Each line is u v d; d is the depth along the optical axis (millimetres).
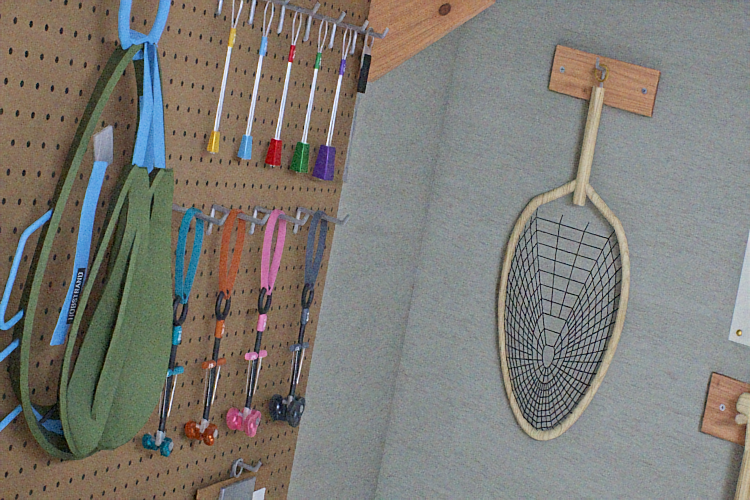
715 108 2360
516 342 2513
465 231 2551
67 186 1331
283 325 2029
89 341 1409
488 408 2537
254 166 1839
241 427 1874
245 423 1844
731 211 2352
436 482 2582
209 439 1748
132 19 1501
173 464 1798
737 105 2345
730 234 2353
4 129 1335
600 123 2443
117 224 1501
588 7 2449
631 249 2423
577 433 2469
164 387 1734
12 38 1319
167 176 1422
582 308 2461
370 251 2352
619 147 2429
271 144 1817
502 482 2528
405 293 2558
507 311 2519
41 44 1362
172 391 1756
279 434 2096
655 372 2409
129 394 1486
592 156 2412
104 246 1340
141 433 1704
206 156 1713
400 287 2527
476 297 2544
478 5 2010
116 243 1501
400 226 2462
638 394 2422
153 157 1477
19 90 1345
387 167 2346
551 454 2489
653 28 2402
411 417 2601
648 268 2412
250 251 1879
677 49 2385
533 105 2493
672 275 2395
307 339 2121
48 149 1408
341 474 2442
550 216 2483
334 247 2205
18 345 1341
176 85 1613
